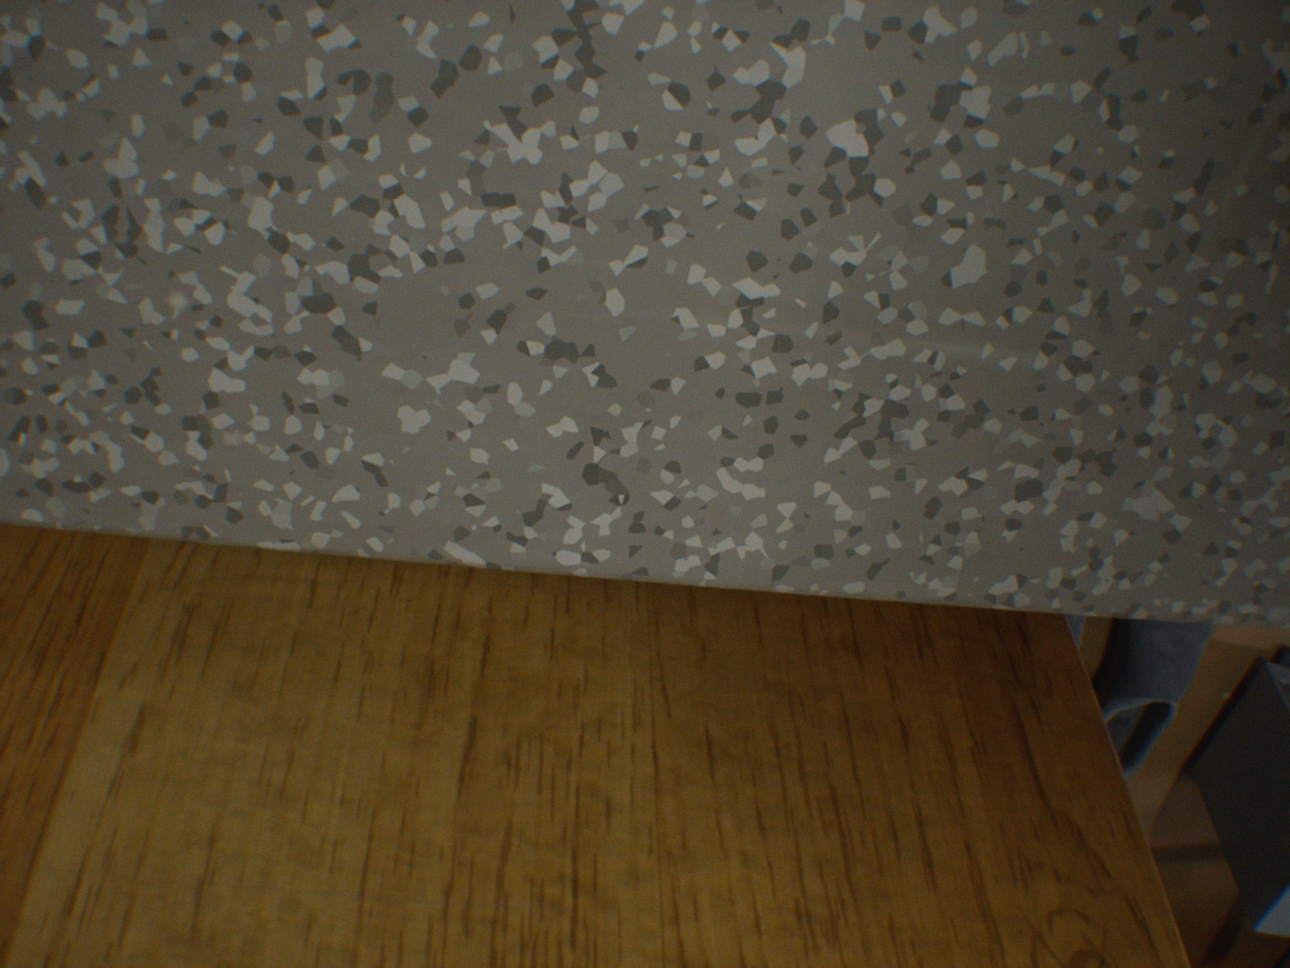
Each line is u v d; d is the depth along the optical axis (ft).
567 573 0.690
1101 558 0.695
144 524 0.665
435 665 0.856
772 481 0.665
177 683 0.813
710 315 0.618
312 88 0.557
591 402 0.639
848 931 0.735
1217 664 4.741
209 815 0.739
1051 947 0.739
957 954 0.730
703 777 0.812
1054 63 0.562
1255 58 0.561
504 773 0.794
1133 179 0.590
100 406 0.630
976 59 0.560
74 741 0.765
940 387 0.641
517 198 0.586
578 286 0.609
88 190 0.574
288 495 0.659
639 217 0.593
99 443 0.640
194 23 0.540
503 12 0.544
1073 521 0.683
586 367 0.630
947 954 0.729
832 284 0.612
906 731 0.862
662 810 0.788
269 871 0.716
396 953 0.688
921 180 0.588
